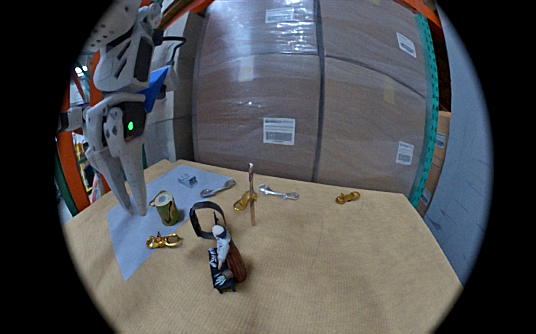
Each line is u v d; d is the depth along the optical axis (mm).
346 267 153
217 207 195
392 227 203
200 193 311
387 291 82
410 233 163
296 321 86
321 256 182
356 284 119
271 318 91
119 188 53
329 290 123
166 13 272
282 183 407
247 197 313
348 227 237
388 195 329
